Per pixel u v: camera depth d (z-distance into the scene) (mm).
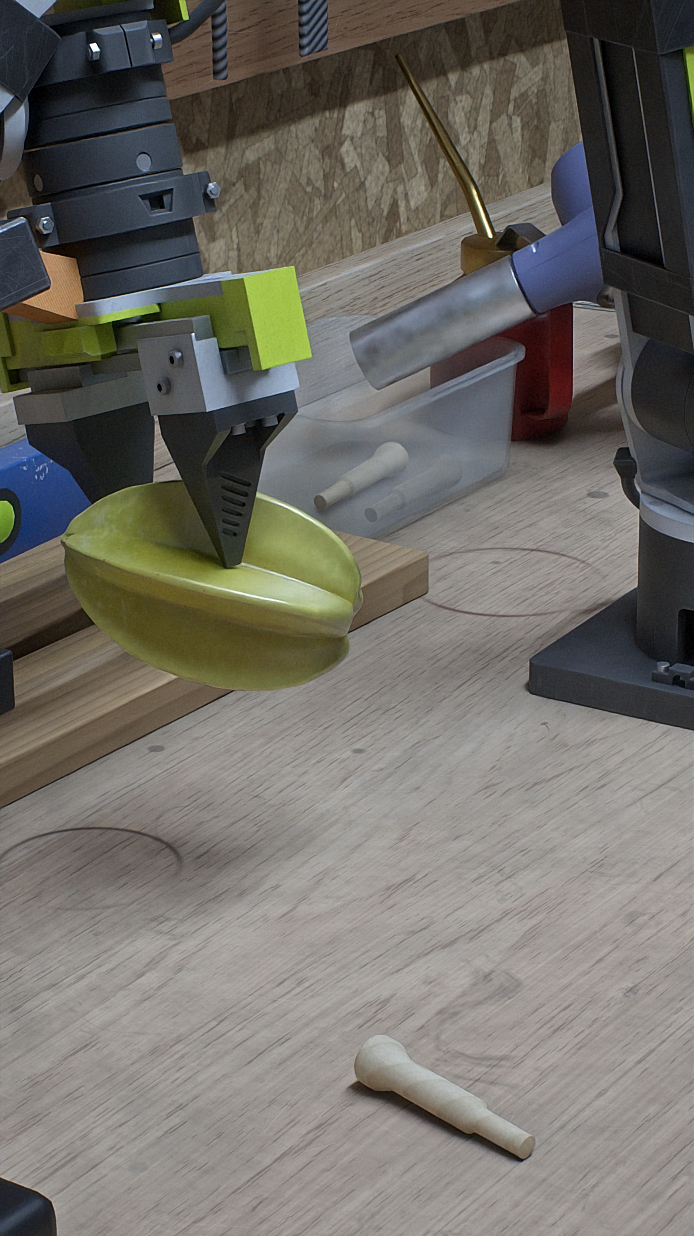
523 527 1557
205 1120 1012
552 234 1589
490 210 1897
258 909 1156
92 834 1219
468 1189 970
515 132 1923
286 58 1654
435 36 1825
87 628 1373
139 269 1094
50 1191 972
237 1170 982
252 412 1073
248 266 1712
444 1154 990
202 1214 958
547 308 1599
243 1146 996
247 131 1686
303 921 1146
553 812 1235
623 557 1514
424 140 1837
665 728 1314
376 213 1809
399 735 1309
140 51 1077
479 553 1521
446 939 1131
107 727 1288
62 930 1141
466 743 1301
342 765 1280
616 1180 975
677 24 1201
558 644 1364
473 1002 1086
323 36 1611
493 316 1596
